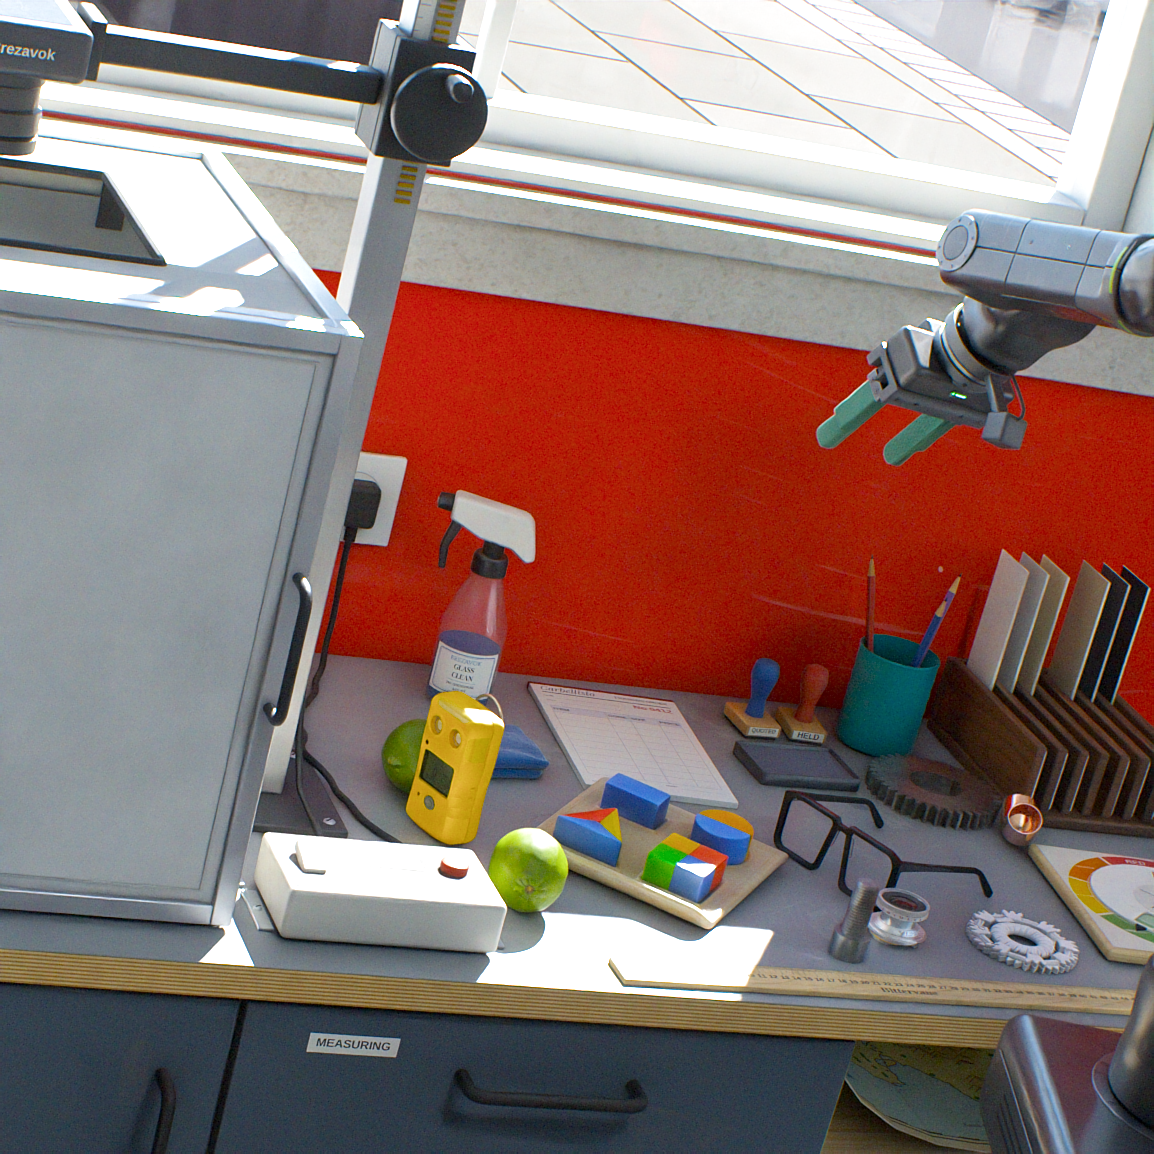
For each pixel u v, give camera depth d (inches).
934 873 109.66
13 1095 92.75
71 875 92.08
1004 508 120.31
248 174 105.62
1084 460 120.27
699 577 118.26
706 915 101.62
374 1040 95.09
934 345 100.42
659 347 113.65
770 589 119.27
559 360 112.88
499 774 108.46
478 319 111.38
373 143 93.36
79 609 88.43
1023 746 115.48
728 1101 99.52
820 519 118.48
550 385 113.23
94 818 91.46
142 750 90.88
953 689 120.71
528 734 112.74
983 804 114.68
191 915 93.43
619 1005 96.34
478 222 109.16
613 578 117.35
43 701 89.39
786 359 115.15
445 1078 96.38
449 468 113.67
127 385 85.83
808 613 120.15
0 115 89.85
